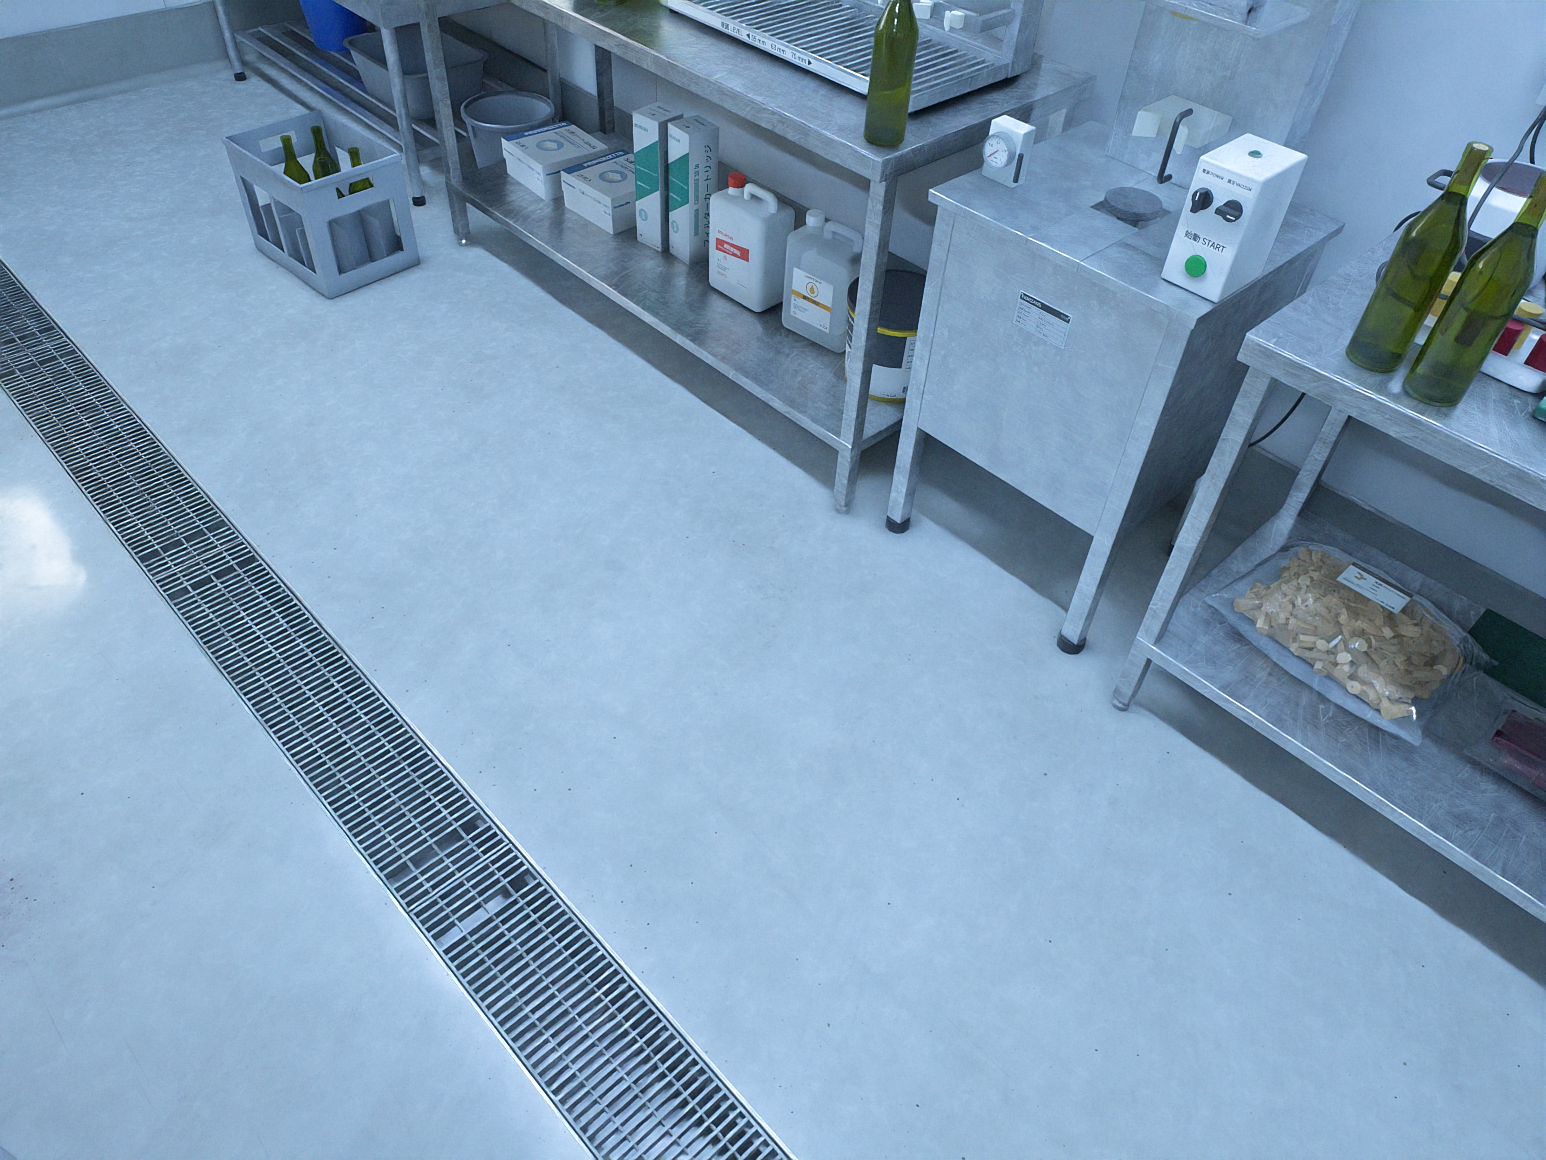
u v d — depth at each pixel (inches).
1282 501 98.16
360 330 119.46
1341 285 67.79
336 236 123.25
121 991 67.35
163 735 80.80
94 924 70.28
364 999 67.82
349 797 77.96
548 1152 62.23
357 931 70.91
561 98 146.17
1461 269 67.30
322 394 111.00
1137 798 81.57
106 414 106.95
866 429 98.40
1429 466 87.52
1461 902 76.85
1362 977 72.46
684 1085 66.01
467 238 133.61
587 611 91.89
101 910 70.97
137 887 72.23
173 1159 60.93
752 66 87.94
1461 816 72.17
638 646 89.46
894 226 117.04
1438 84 75.05
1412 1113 66.40
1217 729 86.63
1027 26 85.82
